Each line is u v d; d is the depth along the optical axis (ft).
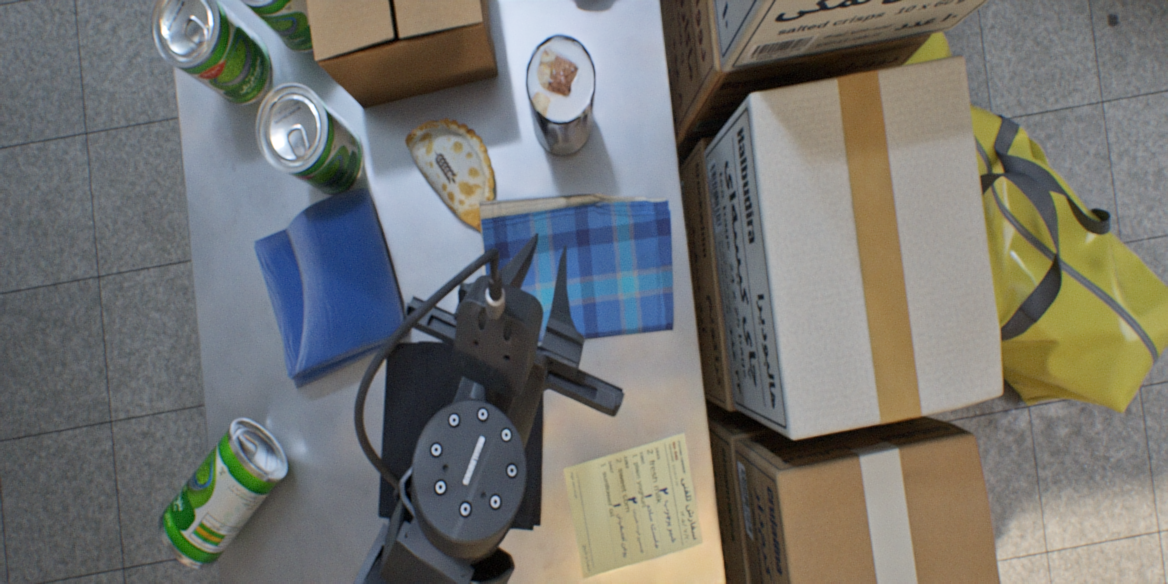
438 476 1.038
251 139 2.361
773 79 2.629
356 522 2.323
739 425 3.231
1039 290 4.183
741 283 2.594
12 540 5.059
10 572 5.051
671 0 3.148
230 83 2.190
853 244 2.236
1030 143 4.632
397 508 1.175
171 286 5.124
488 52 2.153
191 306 5.121
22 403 5.090
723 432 3.179
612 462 2.332
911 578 2.361
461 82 2.344
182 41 2.017
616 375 2.344
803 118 2.245
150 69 5.174
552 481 2.331
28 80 5.166
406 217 2.356
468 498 1.036
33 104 5.160
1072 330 4.120
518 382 1.181
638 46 2.380
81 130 5.157
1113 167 5.198
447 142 2.265
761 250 2.302
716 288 3.021
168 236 5.136
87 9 5.186
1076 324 4.112
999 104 5.207
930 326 2.227
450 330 1.474
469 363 1.191
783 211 2.238
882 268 2.229
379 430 2.333
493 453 1.077
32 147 5.150
